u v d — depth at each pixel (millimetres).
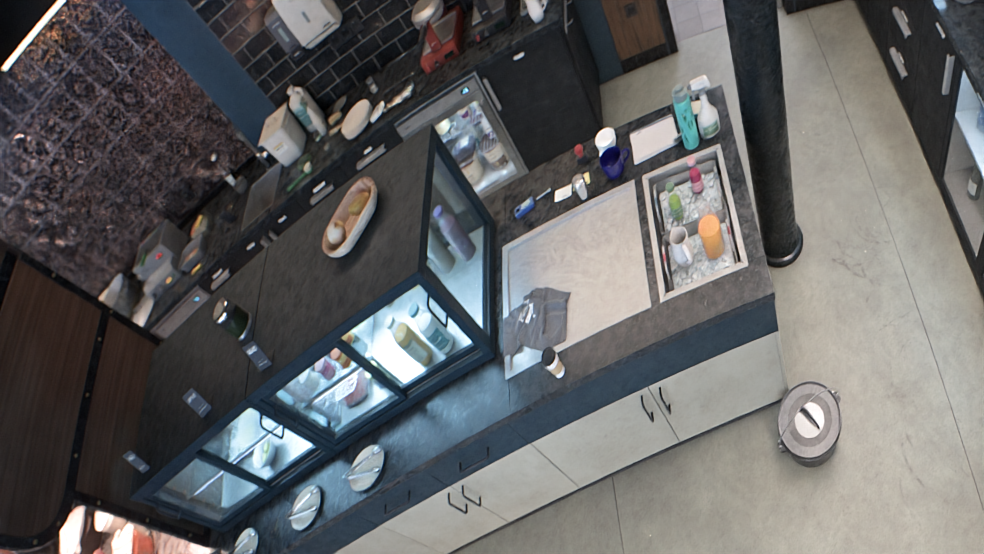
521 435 2045
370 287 1436
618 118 3338
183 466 1383
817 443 2591
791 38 3481
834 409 2627
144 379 1473
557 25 2436
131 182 1865
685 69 3429
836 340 2924
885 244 3061
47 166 1438
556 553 2684
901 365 2891
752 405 2651
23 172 1351
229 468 1553
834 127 3270
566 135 3042
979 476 2758
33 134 1296
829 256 3043
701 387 2344
